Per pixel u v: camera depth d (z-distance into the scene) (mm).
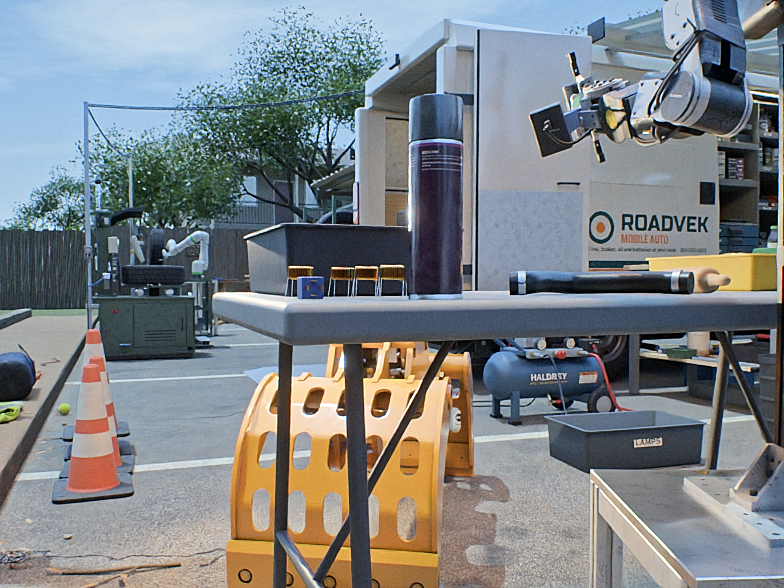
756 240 5729
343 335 727
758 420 1349
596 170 4979
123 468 2782
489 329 789
